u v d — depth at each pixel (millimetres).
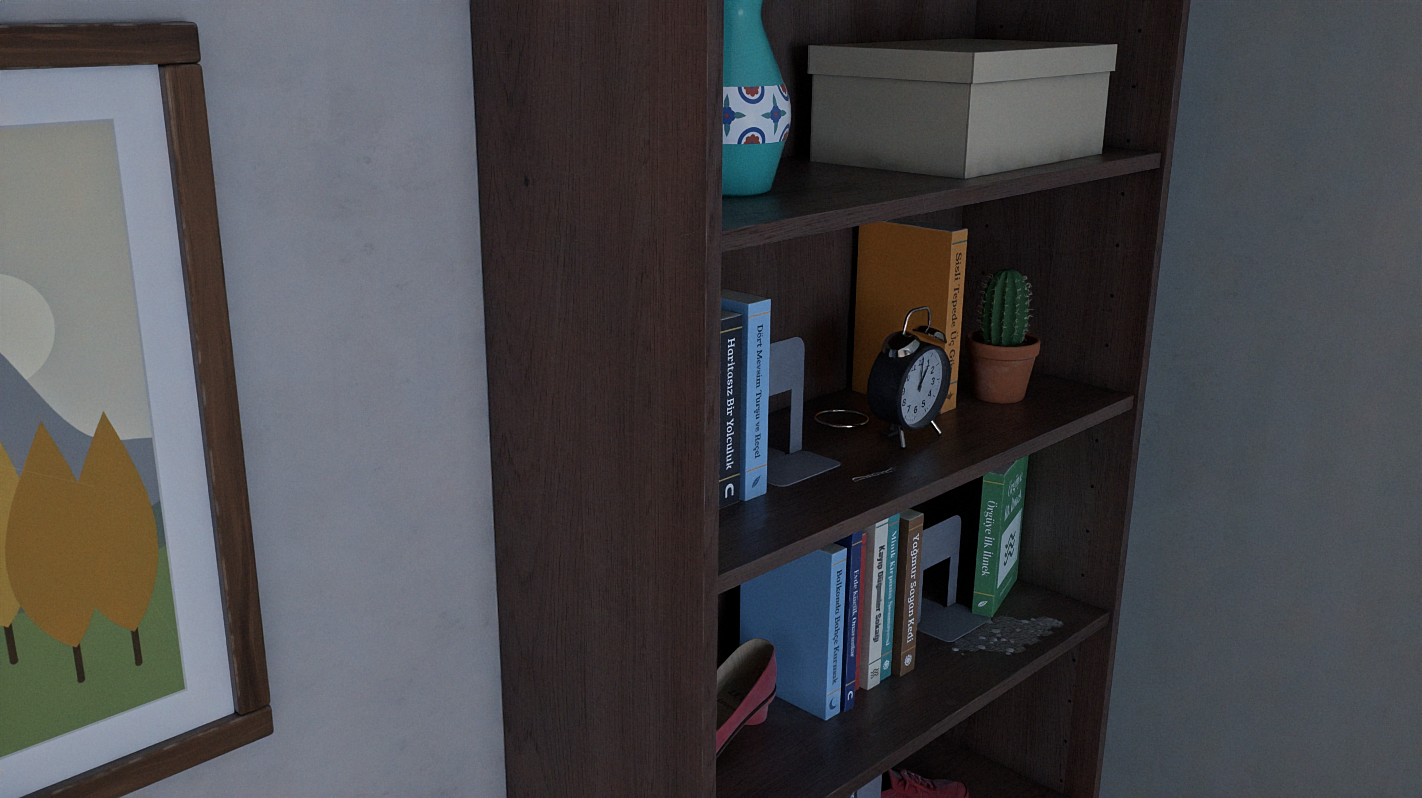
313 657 1200
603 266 1111
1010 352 1567
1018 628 1682
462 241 1217
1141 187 1576
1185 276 1738
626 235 1082
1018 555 1809
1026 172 1372
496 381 1261
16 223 926
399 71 1130
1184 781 1904
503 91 1157
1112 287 1631
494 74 1160
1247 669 1796
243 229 1061
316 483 1162
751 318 1238
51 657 1013
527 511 1271
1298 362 1657
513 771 1395
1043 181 1370
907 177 1330
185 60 974
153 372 1021
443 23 1151
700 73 984
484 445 1289
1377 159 1541
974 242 1759
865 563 1492
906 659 1565
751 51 1162
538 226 1163
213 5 1003
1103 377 1666
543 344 1195
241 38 1025
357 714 1250
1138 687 1924
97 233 967
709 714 1153
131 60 946
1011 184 1327
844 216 1144
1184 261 1735
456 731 1346
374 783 1284
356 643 1231
